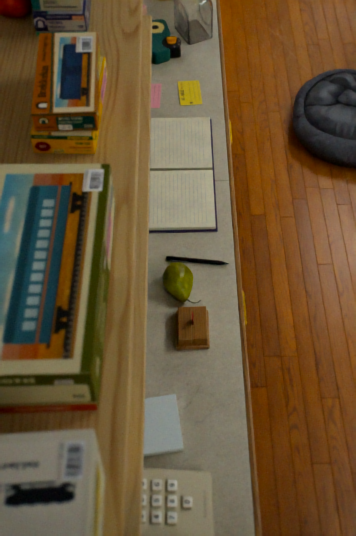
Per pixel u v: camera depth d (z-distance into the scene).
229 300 1.708
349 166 3.183
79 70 1.139
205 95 2.150
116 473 0.832
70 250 0.911
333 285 2.822
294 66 3.632
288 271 2.859
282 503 2.315
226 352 1.624
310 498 2.326
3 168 0.995
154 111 2.104
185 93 2.151
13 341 0.832
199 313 1.645
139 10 1.370
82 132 1.112
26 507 0.691
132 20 1.351
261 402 2.519
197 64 2.237
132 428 1.178
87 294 0.872
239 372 1.594
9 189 0.972
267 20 3.860
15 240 0.920
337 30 3.815
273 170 3.193
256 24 3.838
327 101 3.291
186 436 1.504
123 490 0.820
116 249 1.025
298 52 3.700
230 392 1.565
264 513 2.296
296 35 3.785
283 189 3.125
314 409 2.507
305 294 2.794
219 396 1.559
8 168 0.995
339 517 2.293
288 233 2.977
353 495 2.335
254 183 3.144
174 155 1.977
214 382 1.579
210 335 1.649
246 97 3.485
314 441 2.438
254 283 2.822
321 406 2.514
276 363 2.611
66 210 0.951
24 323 0.846
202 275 1.751
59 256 0.905
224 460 1.475
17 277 0.885
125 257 1.016
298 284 2.822
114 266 1.006
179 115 2.095
